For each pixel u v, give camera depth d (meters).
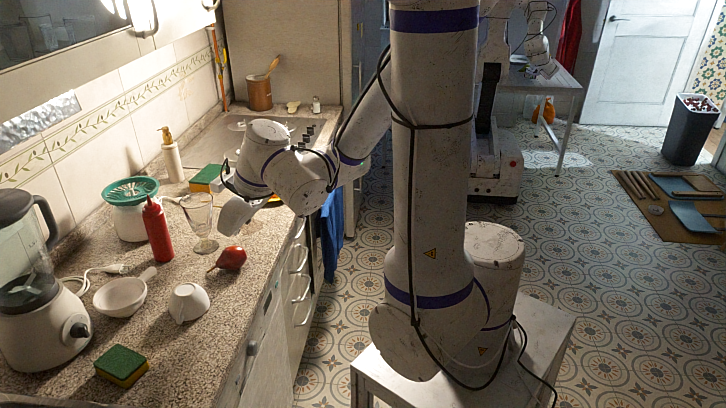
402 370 0.845
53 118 1.046
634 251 2.870
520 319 1.152
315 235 2.008
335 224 2.152
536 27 2.874
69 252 1.355
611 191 3.507
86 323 1.048
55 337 0.983
